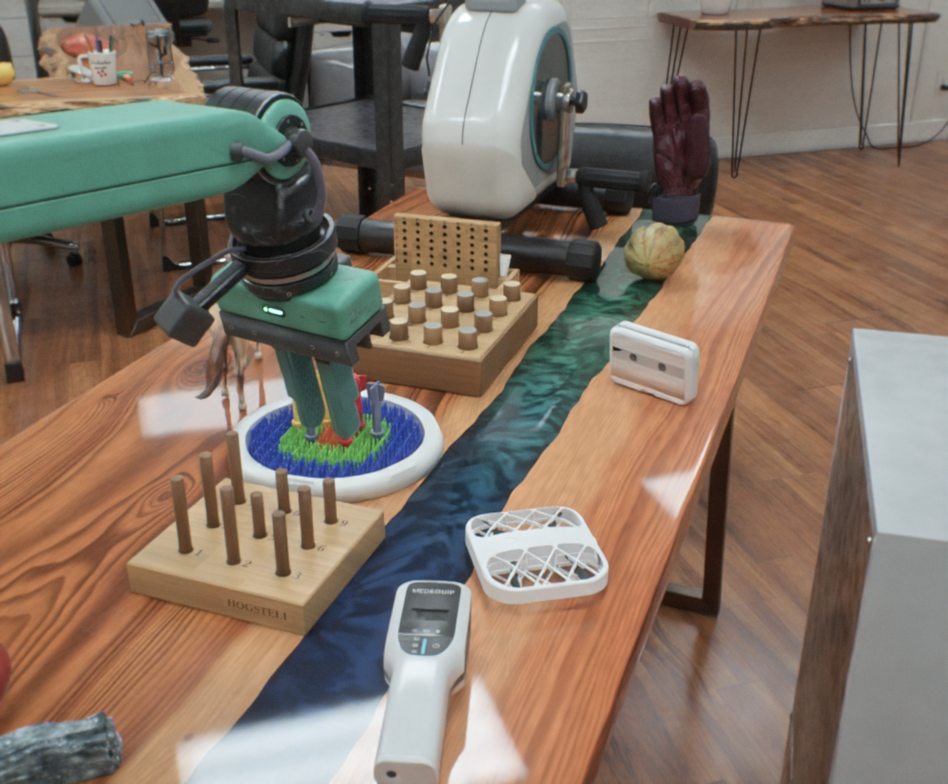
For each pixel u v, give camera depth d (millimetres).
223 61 4510
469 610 919
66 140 518
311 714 880
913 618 971
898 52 5388
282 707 888
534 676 921
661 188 2060
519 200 1840
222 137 602
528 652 949
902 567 954
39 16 5791
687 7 5391
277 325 732
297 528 1067
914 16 5220
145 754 841
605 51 5355
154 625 985
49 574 1057
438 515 1151
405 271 1764
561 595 993
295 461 1217
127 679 919
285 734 860
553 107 1894
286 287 698
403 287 1557
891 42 5815
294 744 850
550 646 956
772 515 2581
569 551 1040
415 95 4794
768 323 3674
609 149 2631
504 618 992
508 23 1793
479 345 1425
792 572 2372
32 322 3707
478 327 1462
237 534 1003
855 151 5909
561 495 1187
